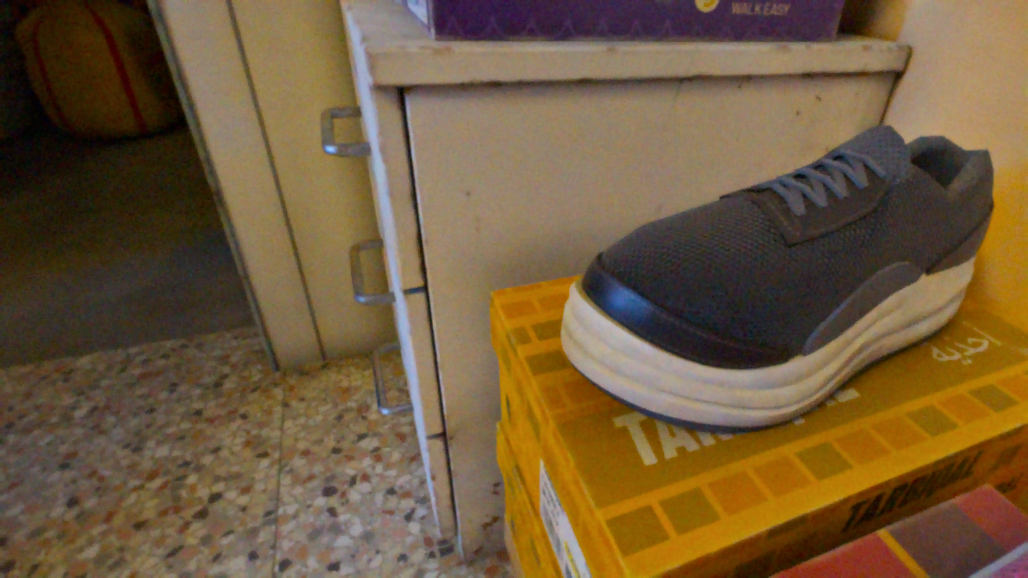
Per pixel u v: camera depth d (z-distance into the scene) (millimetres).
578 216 381
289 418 679
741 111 391
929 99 417
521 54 304
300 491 592
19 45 1415
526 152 341
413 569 527
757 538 208
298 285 703
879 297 261
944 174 312
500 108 321
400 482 609
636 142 369
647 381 227
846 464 237
